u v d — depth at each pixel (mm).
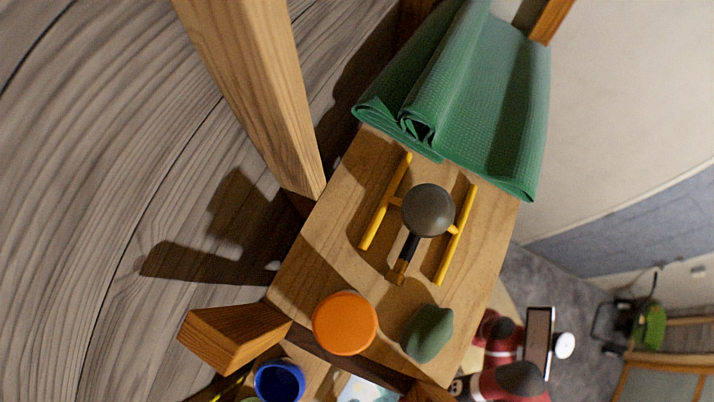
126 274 226
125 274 224
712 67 250
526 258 2037
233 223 423
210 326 216
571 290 1928
